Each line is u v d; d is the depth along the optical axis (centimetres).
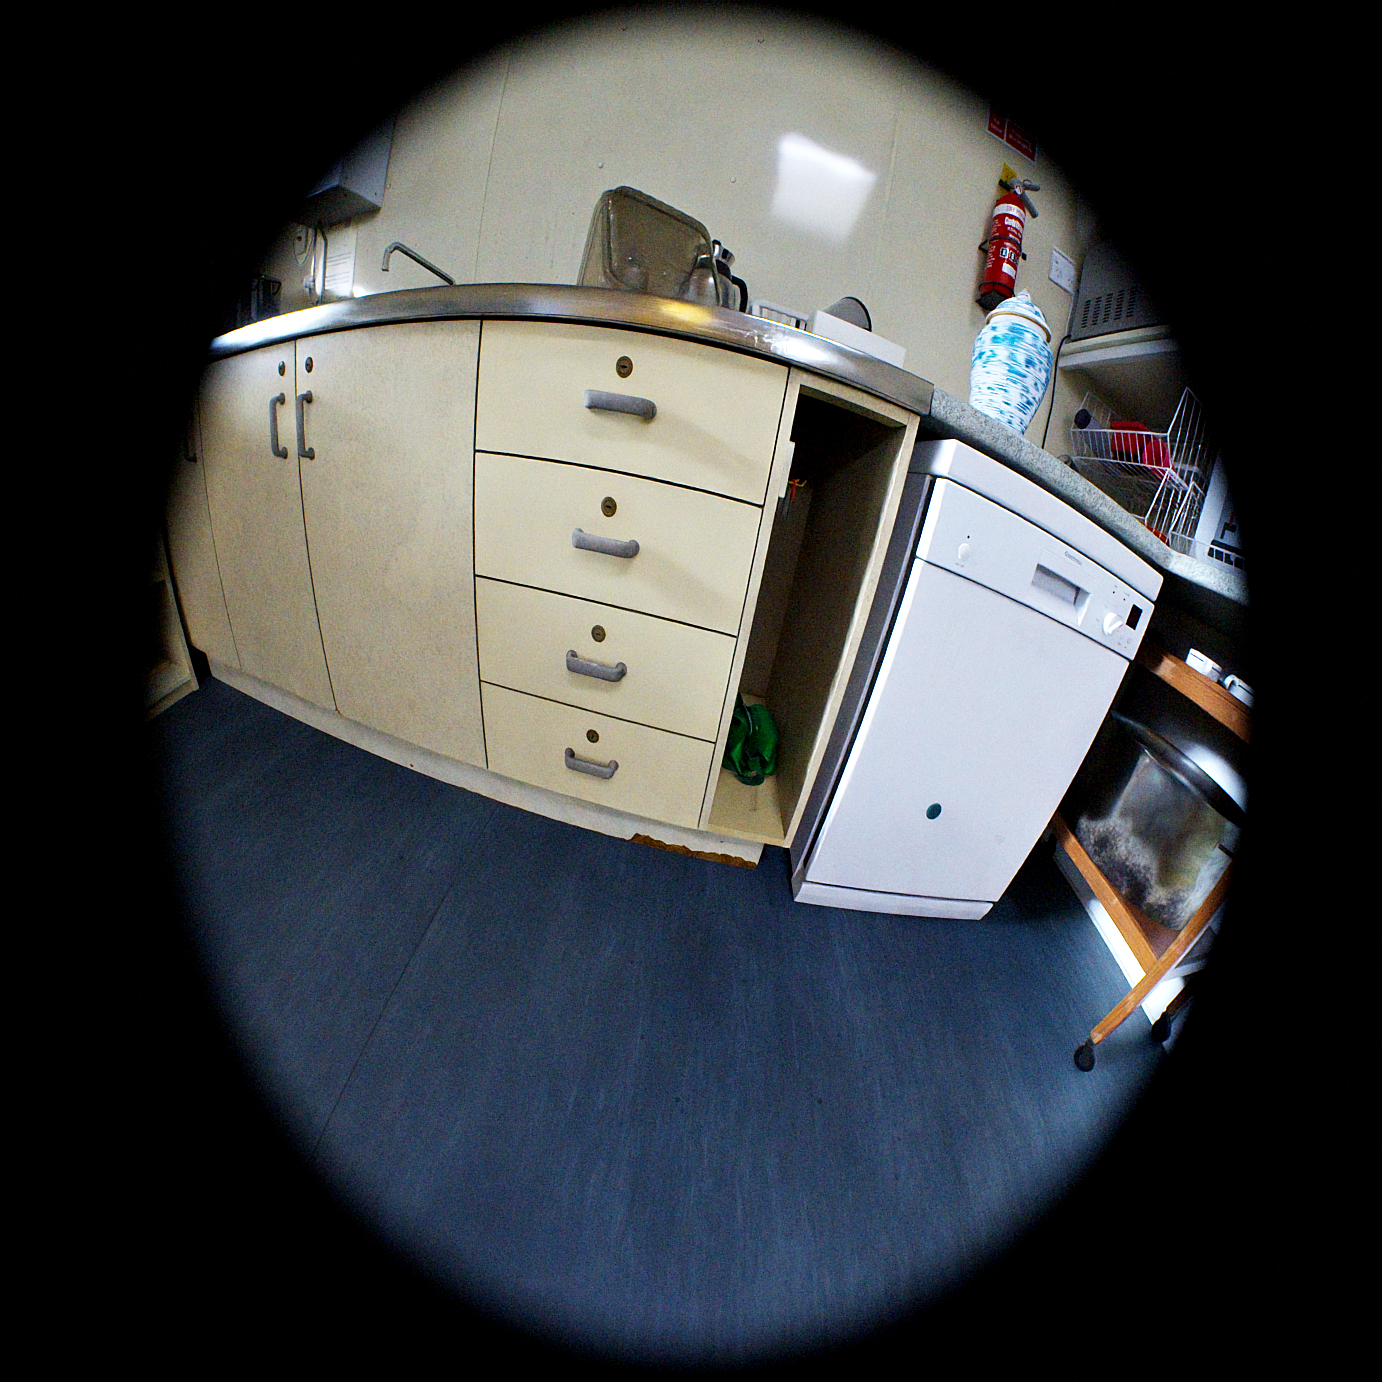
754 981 69.4
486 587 64.3
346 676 74.4
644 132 70.6
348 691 76.0
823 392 49.9
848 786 70.5
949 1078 55.7
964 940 82.3
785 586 116.0
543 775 79.3
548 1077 48.9
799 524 108.7
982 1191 39.0
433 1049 46.2
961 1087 54.1
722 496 58.3
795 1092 53.7
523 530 60.1
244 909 46.7
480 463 56.1
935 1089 54.2
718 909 81.3
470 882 71.4
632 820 88.4
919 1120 49.9
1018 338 44.2
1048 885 100.9
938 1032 63.3
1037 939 83.3
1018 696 60.8
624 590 63.0
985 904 83.6
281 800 67.5
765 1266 33.4
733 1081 54.2
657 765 75.8
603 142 71.8
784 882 90.5
